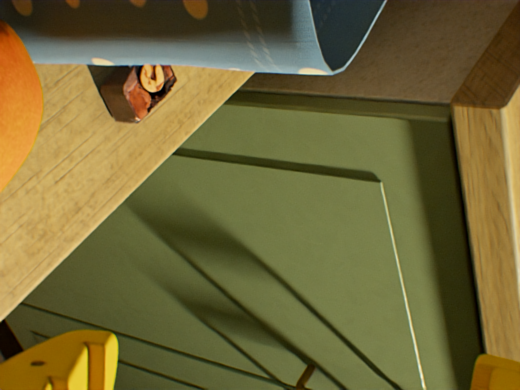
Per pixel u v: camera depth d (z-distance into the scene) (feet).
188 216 2.372
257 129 1.989
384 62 1.928
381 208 1.926
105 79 1.142
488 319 1.920
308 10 0.693
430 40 1.959
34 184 1.060
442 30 1.986
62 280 3.085
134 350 3.148
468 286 1.943
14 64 0.829
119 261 2.758
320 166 1.953
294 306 2.374
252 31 0.736
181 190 2.309
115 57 0.869
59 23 0.877
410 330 2.158
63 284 3.102
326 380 2.546
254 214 2.200
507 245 1.743
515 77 1.596
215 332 2.726
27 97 0.847
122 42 0.843
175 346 2.944
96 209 1.160
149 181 2.365
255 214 2.198
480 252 1.797
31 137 0.865
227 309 2.583
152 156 1.246
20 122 0.836
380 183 1.876
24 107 0.842
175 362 3.026
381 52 1.974
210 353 2.837
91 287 2.993
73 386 0.272
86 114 1.121
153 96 1.183
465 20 1.999
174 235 2.475
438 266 1.954
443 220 1.851
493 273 1.817
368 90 1.837
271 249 2.259
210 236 2.377
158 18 0.792
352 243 2.061
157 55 0.831
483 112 1.562
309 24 0.701
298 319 2.406
